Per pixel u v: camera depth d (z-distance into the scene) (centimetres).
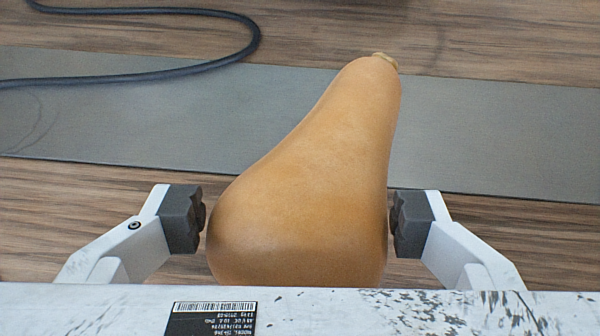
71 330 7.4
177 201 11.8
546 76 30.9
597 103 28.9
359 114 14.2
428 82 29.9
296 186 11.8
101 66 30.2
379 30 34.1
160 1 36.1
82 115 27.1
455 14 35.8
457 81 30.0
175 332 7.3
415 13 35.8
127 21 34.1
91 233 21.8
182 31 33.4
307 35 33.5
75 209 22.7
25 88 28.6
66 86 28.8
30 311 7.6
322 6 36.2
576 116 28.0
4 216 22.3
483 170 25.0
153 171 24.4
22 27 33.3
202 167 24.7
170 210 11.5
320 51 32.2
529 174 24.9
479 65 31.5
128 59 30.8
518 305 8.1
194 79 29.6
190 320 7.6
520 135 26.8
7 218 22.3
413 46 32.8
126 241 10.4
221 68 30.4
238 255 11.4
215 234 12.4
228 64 30.7
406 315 7.8
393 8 36.2
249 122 27.1
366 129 14.0
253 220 11.4
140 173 24.3
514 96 29.2
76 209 22.7
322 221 11.4
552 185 24.4
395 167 25.0
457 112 28.0
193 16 34.8
